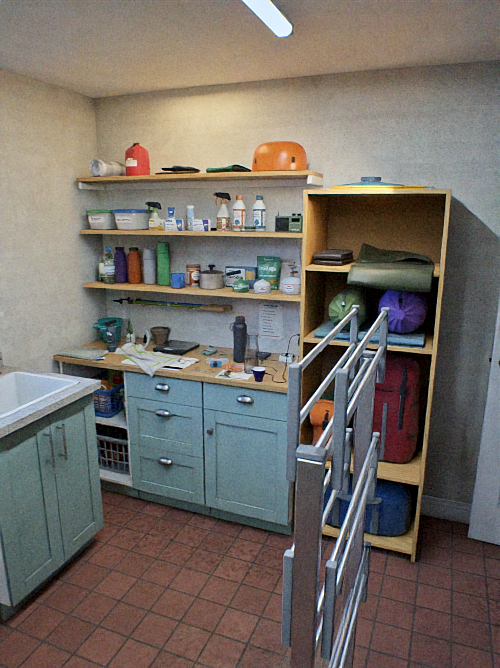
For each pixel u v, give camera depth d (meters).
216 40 1.990
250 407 2.453
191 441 2.641
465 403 2.578
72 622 2.030
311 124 2.556
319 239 2.479
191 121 2.794
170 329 3.151
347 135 2.503
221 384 2.486
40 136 2.628
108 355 2.846
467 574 2.311
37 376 2.345
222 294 2.673
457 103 2.289
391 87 2.378
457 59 2.197
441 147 2.356
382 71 2.377
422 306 2.223
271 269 2.737
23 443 1.961
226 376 2.480
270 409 2.414
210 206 2.866
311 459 0.795
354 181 2.541
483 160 2.302
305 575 0.851
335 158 2.550
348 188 2.193
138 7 1.657
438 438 2.671
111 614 2.076
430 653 1.884
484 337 2.473
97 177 2.803
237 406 2.479
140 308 3.201
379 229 2.521
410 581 2.272
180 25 1.825
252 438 2.496
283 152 2.414
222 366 2.604
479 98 2.251
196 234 2.652
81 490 2.325
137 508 2.846
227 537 2.594
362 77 2.416
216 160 2.791
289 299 2.539
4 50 2.078
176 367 2.607
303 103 2.547
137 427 2.748
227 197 2.701
